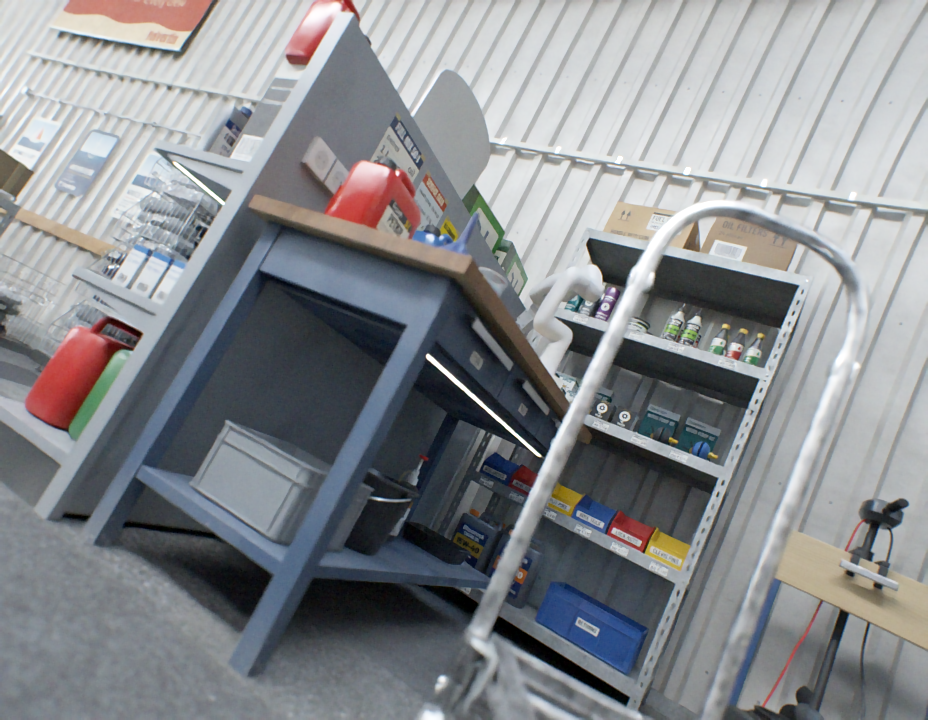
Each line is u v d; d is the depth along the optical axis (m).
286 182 1.623
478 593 2.532
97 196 5.547
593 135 3.792
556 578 2.913
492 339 1.433
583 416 1.047
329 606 1.747
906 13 3.298
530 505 1.017
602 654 2.345
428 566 1.929
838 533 2.591
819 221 3.077
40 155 6.149
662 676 2.646
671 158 3.493
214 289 1.546
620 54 3.895
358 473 1.189
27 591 1.045
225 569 1.624
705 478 2.697
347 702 1.208
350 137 1.761
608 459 3.019
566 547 2.969
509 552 1.003
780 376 2.897
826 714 2.417
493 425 2.223
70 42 6.763
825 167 3.172
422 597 2.455
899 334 2.780
